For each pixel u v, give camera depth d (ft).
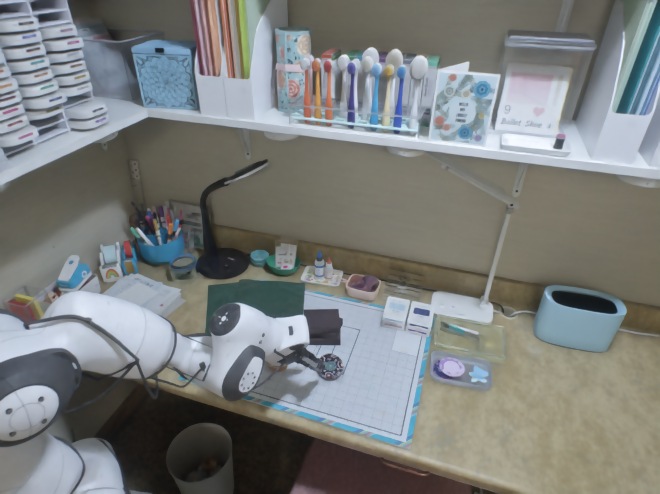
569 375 3.883
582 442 3.350
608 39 3.039
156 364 2.207
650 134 2.903
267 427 6.062
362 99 3.497
